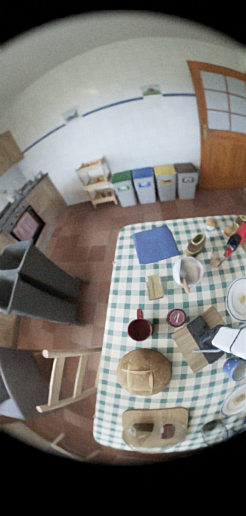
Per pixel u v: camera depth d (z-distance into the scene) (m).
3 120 0.995
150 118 1.263
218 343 0.185
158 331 0.400
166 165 1.690
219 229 0.573
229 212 1.442
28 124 1.226
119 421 0.146
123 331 0.434
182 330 0.365
